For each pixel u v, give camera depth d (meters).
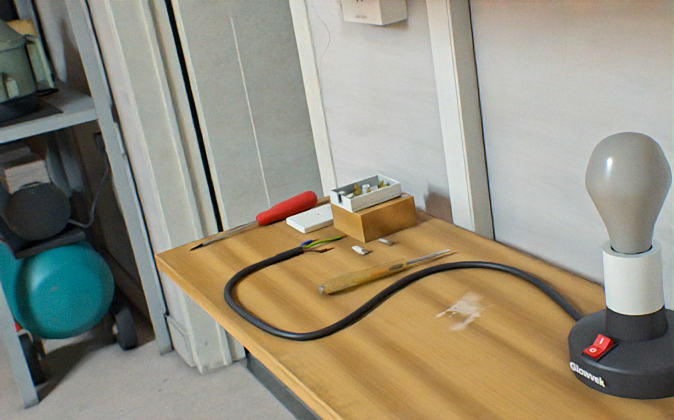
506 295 0.818
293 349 0.786
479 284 0.847
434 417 0.658
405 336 0.776
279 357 0.777
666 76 0.710
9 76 2.254
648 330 0.654
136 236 2.419
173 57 2.160
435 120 1.018
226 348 2.401
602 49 0.760
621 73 0.750
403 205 0.997
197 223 2.276
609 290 0.659
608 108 0.775
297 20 1.241
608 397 0.650
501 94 0.898
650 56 0.718
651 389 0.638
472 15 0.900
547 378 0.684
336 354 0.766
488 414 0.652
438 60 0.930
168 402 2.295
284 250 1.001
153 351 2.568
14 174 2.347
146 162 2.221
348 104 1.193
